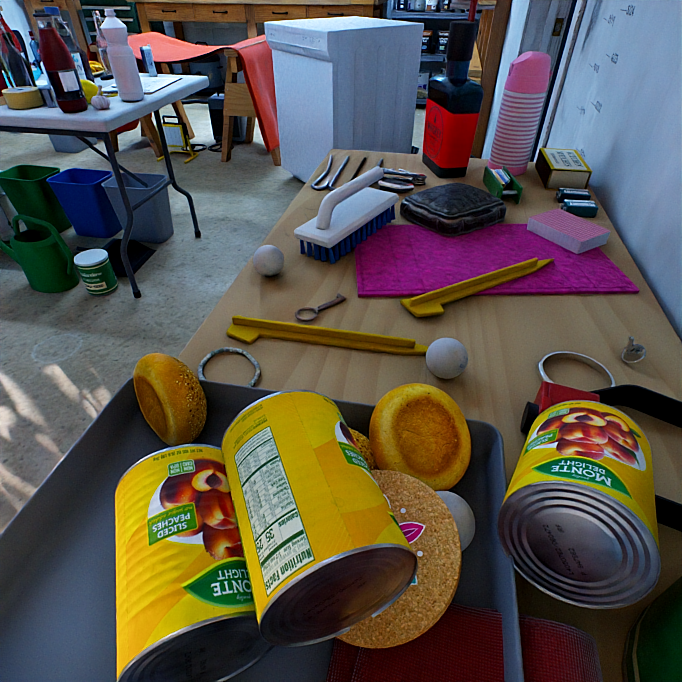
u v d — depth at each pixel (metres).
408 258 0.587
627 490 0.225
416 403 0.305
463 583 0.273
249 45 2.905
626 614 0.266
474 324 0.484
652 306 0.511
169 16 4.288
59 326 1.784
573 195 0.724
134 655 0.189
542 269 0.565
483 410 0.390
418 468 0.291
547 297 0.524
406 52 2.433
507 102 0.771
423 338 0.466
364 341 0.454
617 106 0.771
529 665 0.225
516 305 0.512
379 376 0.422
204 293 1.966
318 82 2.357
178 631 0.189
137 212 2.212
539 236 0.635
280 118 2.795
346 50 2.222
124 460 0.346
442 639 0.240
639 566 0.218
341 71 2.265
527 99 0.751
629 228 0.662
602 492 0.217
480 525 0.301
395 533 0.199
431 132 0.826
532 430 0.309
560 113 1.141
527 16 1.844
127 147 3.584
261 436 0.233
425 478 0.289
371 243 0.619
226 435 0.254
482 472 0.330
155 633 0.190
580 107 0.980
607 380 0.416
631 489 0.227
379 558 0.192
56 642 0.252
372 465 0.306
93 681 0.237
